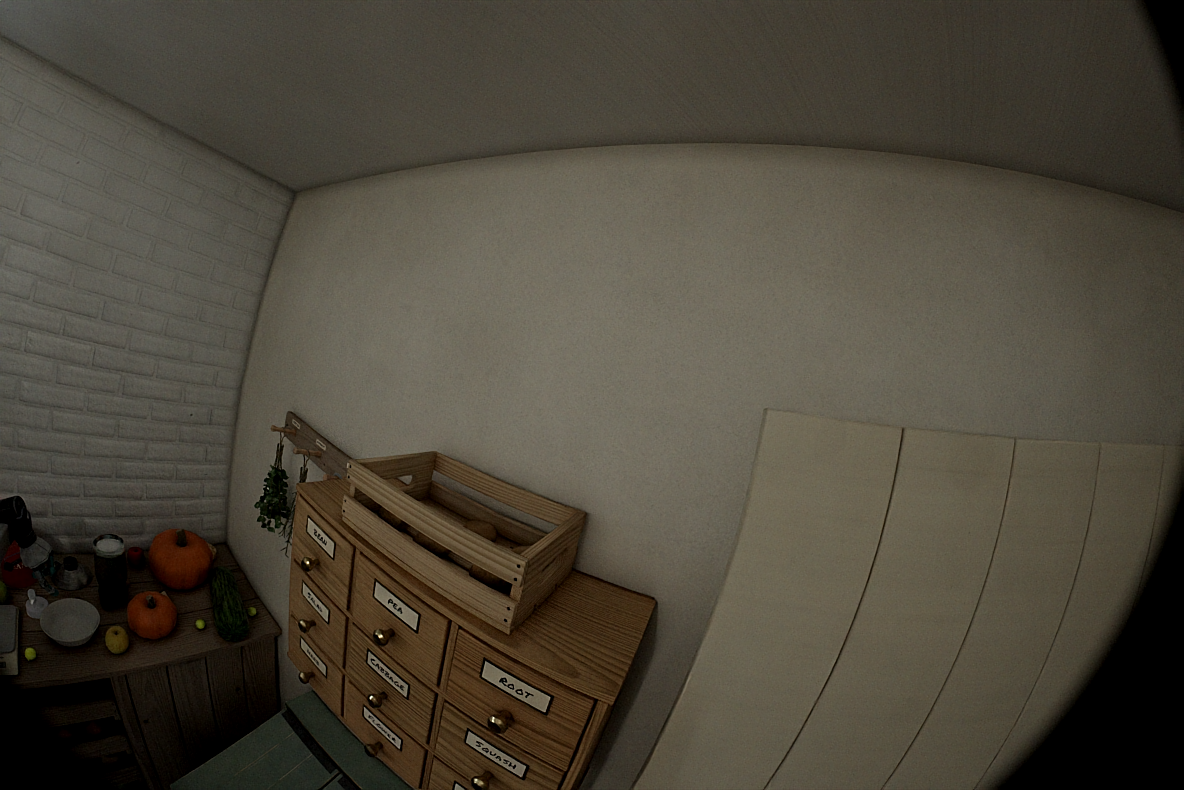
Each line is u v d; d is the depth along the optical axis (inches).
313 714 21.22
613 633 12.78
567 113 22.65
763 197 19.49
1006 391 10.44
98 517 22.66
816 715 7.43
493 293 26.36
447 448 24.72
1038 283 10.28
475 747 9.71
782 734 7.63
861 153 17.09
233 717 19.88
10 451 14.04
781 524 10.97
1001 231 11.96
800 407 15.96
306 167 39.17
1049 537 5.23
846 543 9.67
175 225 33.76
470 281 27.64
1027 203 11.11
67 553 17.48
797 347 16.79
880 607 8.16
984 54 7.83
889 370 14.16
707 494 16.87
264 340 42.68
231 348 42.27
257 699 23.55
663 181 22.69
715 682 9.73
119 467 26.57
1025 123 8.95
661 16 13.77
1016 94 8.16
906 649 6.94
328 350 34.27
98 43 14.79
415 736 11.02
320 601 15.74
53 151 18.29
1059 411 8.28
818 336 16.39
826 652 8.44
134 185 28.11
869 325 15.20
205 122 29.45
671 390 19.28
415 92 22.91
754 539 11.21
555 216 25.70
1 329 14.57
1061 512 5.23
